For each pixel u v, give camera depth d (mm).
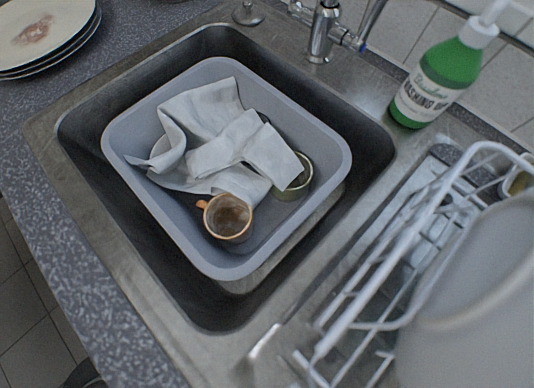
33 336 992
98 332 227
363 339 227
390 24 332
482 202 259
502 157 297
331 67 363
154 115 407
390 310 219
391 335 227
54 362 953
